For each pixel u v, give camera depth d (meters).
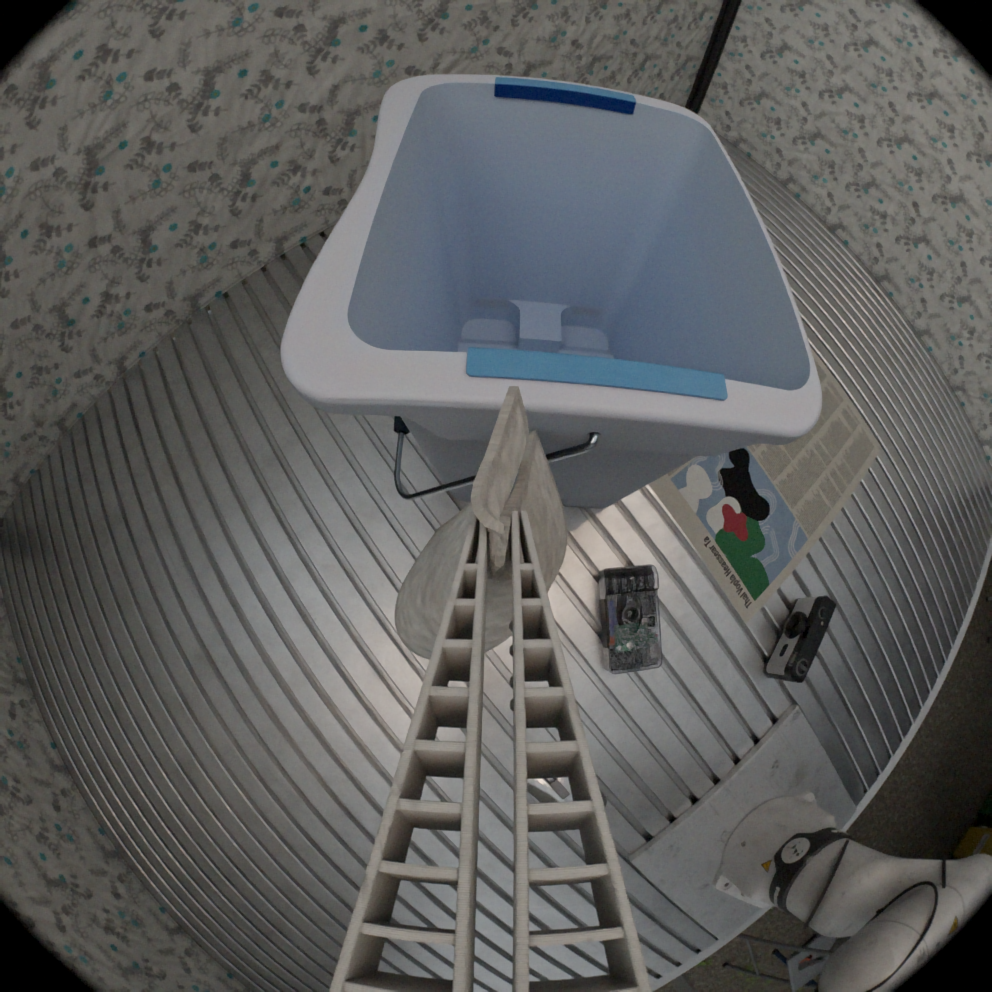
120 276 0.412
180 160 0.345
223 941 0.310
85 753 0.380
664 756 0.442
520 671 0.074
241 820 0.395
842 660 0.473
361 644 0.477
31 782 0.265
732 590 0.497
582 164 0.336
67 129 0.180
